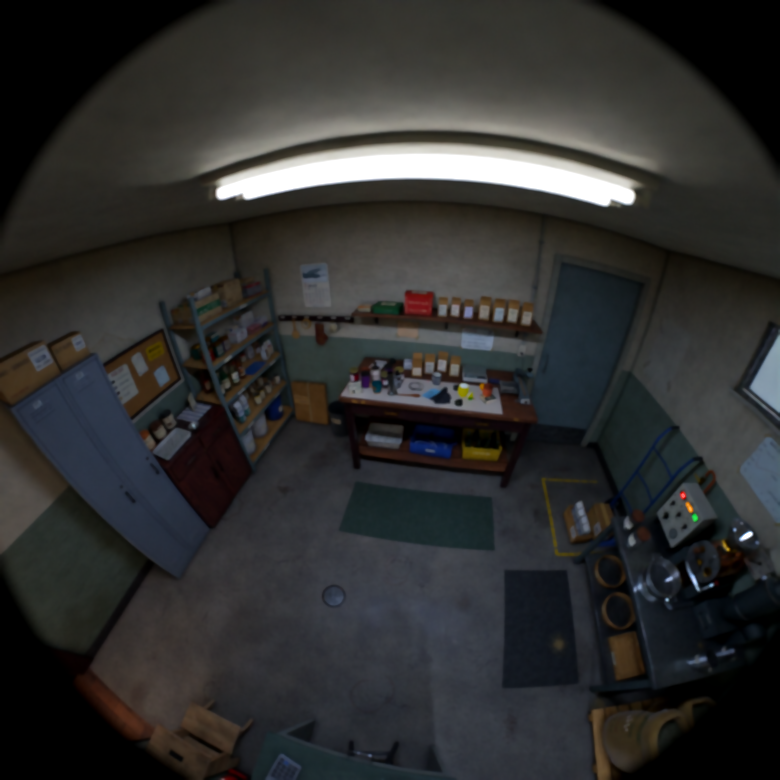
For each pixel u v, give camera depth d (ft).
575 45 0.372
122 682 2.488
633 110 0.588
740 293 3.077
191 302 5.213
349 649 4.431
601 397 8.520
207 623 4.308
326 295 8.244
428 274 7.406
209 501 6.286
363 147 1.534
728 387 3.548
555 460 9.221
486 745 2.630
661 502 5.258
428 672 4.039
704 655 1.791
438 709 3.342
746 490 2.763
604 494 7.739
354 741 2.750
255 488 8.026
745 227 1.176
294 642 4.408
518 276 6.933
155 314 5.323
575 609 4.851
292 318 8.824
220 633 4.196
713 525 3.357
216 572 5.490
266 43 0.412
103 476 3.367
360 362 9.439
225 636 4.169
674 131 0.593
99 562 3.537
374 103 0.973
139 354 4.988
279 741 1.699
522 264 6.721
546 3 0.261
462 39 0.455
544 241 6.222
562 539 6.599
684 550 3.271
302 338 9.288
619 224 4.028
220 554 5.951
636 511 4.296
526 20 0.330
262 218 7.014
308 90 0.766
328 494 8.082
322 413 10.586
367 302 8.191
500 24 0.365
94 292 3.481
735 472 3.115
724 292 3.513
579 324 7.352
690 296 4.655
